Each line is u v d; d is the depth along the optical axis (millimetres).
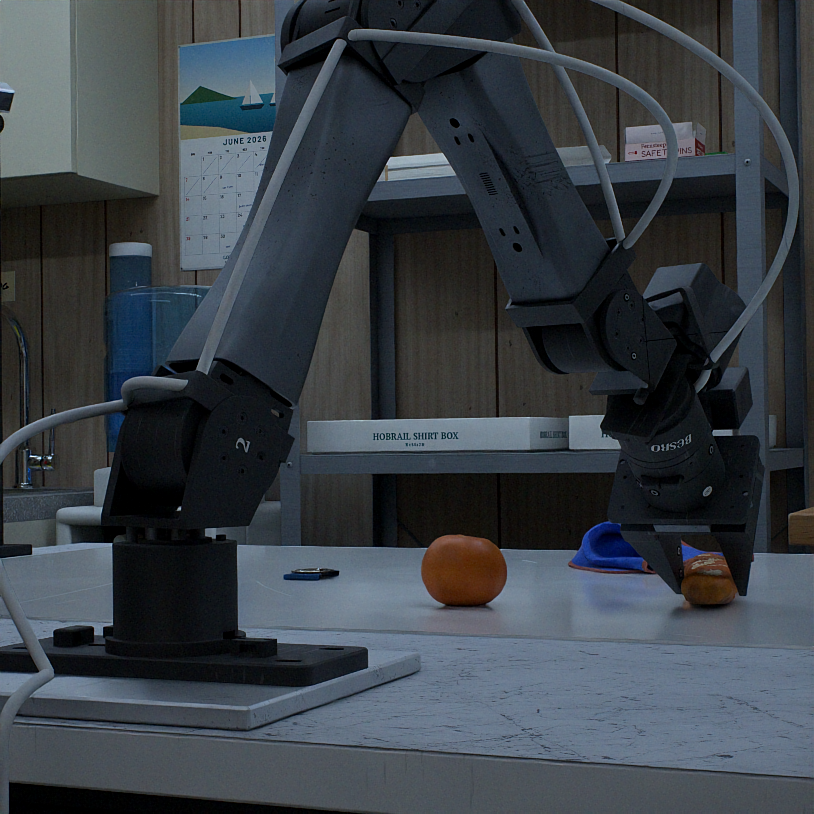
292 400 857
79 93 2923
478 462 2475
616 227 1035
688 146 2441
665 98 2791
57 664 825
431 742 684
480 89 964
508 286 1049
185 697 743
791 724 715
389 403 2962
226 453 820
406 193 2526
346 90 889
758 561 1604
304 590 1360
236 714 716
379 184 2544
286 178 895
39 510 2767
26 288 3288
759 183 2315
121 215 3205
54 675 819
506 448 2505
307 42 910
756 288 2315
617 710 757
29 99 2933
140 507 865
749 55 2323
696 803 621
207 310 872
